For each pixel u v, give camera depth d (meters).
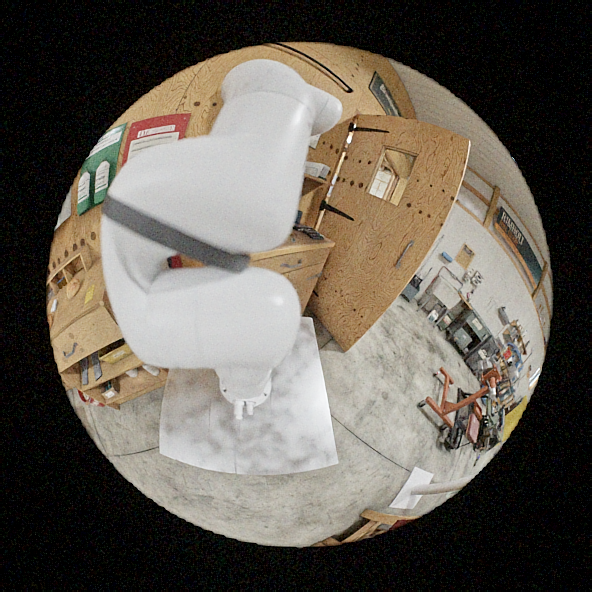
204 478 0.297
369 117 0.537
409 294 2.614
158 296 0.076
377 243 0.951
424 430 0.791
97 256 0.234
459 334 1.900
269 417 0.266
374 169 0.774
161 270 0.095
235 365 0.112
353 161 0.862
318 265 1.007
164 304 0.077
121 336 0.284
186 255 0.069
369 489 0.369
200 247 0.073
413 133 0.390
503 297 1.095
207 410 0.230
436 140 0.297
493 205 0.768
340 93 0.359
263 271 0.129
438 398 1.113
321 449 0.224
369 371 1.320
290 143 0.064
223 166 0.053
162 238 0.056
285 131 0.057
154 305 0.073
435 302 2.390
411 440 0.725
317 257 0.932
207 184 0.053
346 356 1.402
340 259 1.258
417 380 1.314
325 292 1.492
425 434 0.748
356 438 0.789
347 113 0.552
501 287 1.124
